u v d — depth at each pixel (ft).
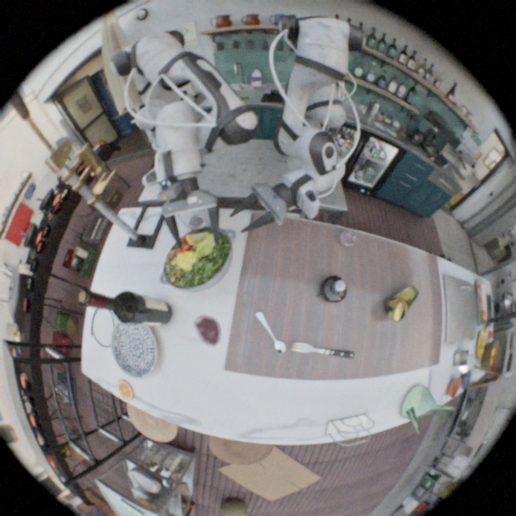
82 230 5.659
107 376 1.337
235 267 1.680
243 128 0.821
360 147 3.666
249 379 1.375
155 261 1.726
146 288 1.641
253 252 1.710
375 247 1.701
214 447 1.768
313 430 1.174
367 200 5.555
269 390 1.338
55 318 3.727
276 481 2.715
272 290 1.597
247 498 2.379
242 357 1.429
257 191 1.300
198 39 1.519
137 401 1.273
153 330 1.514
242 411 1.277
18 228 2.756
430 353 1.269
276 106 3.049
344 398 1.262
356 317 1.490
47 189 4.205
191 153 0.886
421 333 1.367
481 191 2.563
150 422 1.872
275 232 1.769
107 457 1.223
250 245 1.733
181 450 2.875
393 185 4.431
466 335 1.180
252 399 1.314
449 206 5.813
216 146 1.000
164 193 0.822
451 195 3.166
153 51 0.313
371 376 1.297
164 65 0.442
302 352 1.424
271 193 1.273
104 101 4.685
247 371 1.390
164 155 0.819
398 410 1.111
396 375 1.267
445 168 2.701
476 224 4.095
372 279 1.594
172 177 0.916
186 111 0.742
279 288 1.600
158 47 0.297
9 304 1.559
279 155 2.458
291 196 1.252
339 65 0.421
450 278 1.490
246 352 1.441
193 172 0.983
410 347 1.337
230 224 1.822
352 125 3.063
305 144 0.966
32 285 2.199
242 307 1.559
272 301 1.568
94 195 0.944
